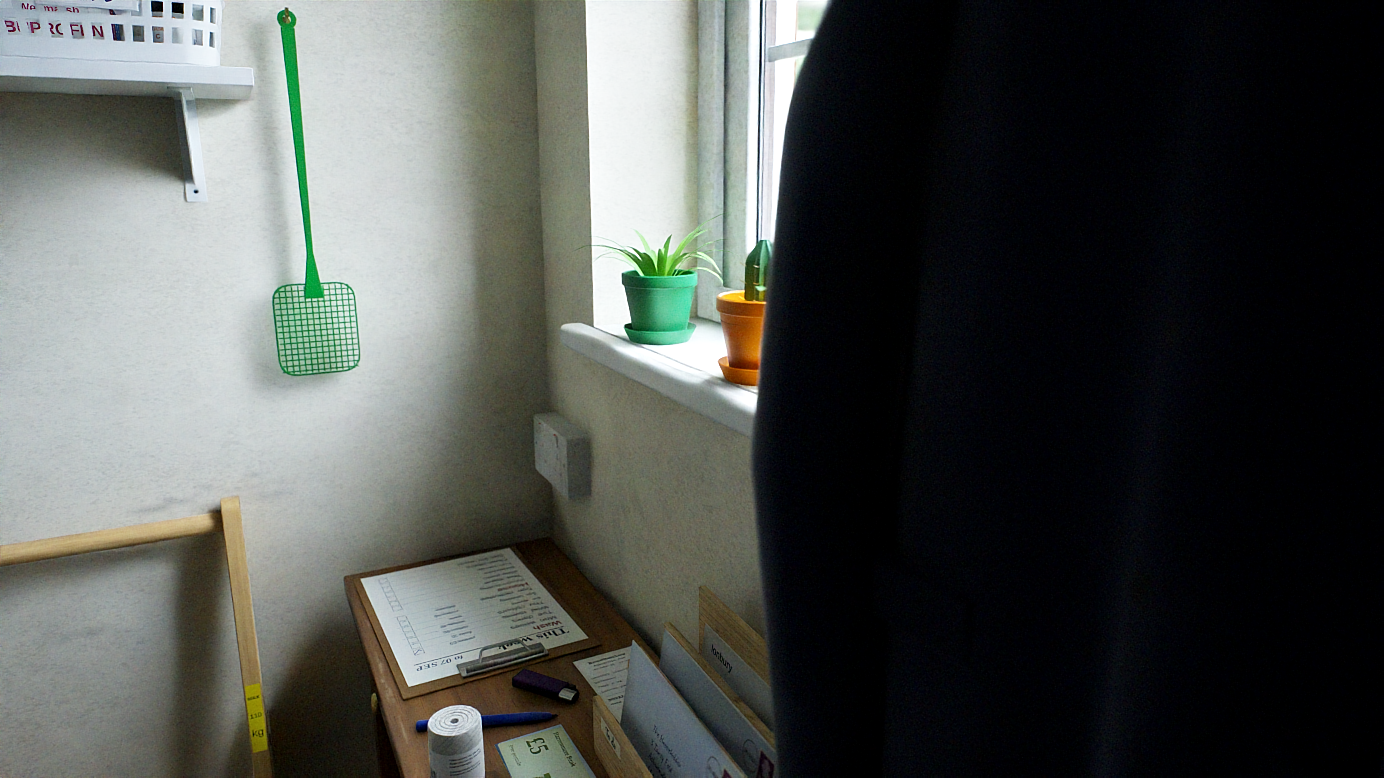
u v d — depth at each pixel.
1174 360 0.338
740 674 0.790
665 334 1.010
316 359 1.187
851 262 0.446
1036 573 0.411
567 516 1.333
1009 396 0.402
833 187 0.439
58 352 1.053
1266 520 0.316
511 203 1.264
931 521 0.460
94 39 0.868
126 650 1.154
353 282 1.188
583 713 0.911
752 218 1.108
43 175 1.011
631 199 1.134
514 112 1.240
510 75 1.227
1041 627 0.416
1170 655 0.344
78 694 1.139
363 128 1.155
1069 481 0.395
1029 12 0.365
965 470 0.432
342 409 1.216
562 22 1.130
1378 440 0.291
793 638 0.504
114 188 1.044
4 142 0.989
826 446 0.472
